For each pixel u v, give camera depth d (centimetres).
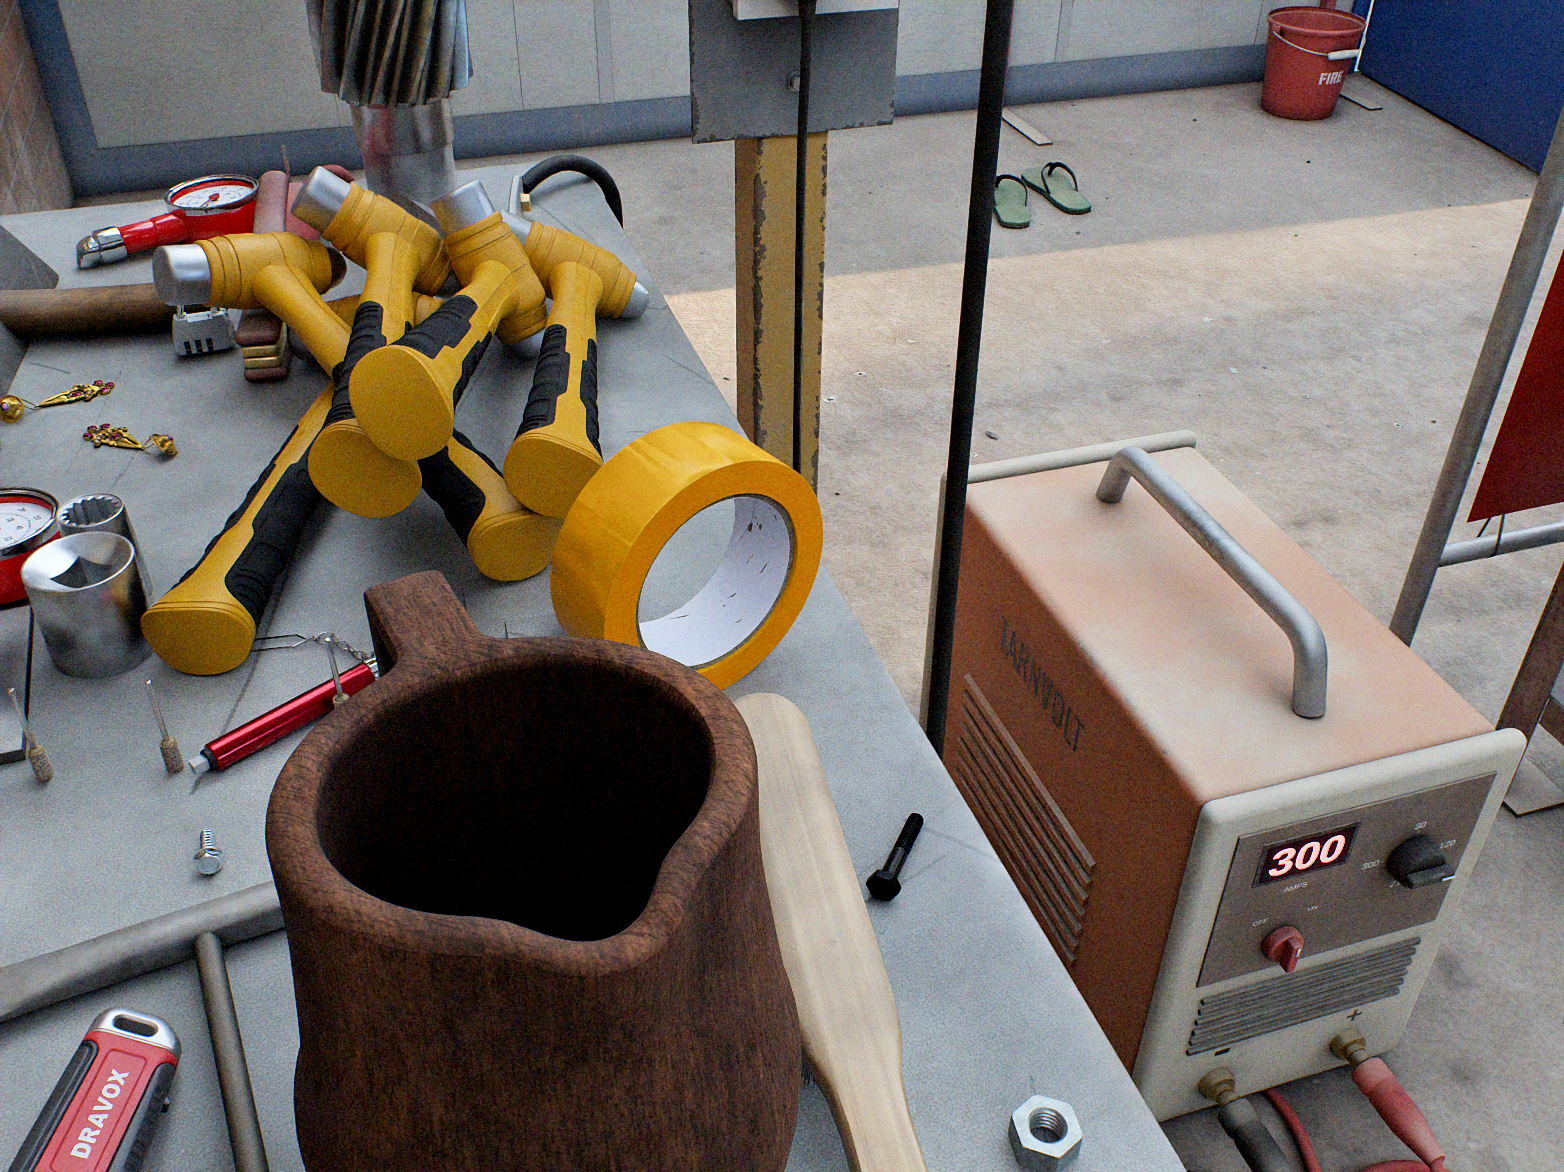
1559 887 157.7
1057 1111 43.3
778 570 60.2
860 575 203.5
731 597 61.6
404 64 95.4
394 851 36.6
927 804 55.2
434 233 82.3
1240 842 108.9
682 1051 30.5
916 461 228.9
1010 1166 42.9
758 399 120.9
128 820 54.0
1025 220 306.7
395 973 27.7
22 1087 44.7
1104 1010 132.5
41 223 100.1
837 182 327.5
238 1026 45.5
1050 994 48.0
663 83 341.8
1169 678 120.6
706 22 101.2
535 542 64.5
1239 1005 123.3
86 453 75.3
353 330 69.2
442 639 35.7
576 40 329.8
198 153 317.7
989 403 244.5
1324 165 340.3
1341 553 209.4
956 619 150.8
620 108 341.6
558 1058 28.7
